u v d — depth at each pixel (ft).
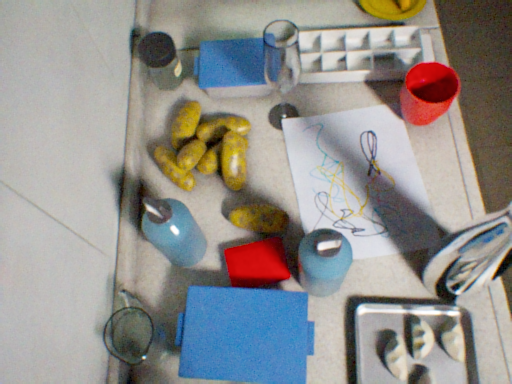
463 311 2.224
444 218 2.455
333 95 2.803
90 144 2.135
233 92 2.873
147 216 2.000
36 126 1.662
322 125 2.726
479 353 2.192
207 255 2.488
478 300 2.283
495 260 1.749
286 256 2.449
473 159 5.495
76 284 1.897
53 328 1.688
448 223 2.443
